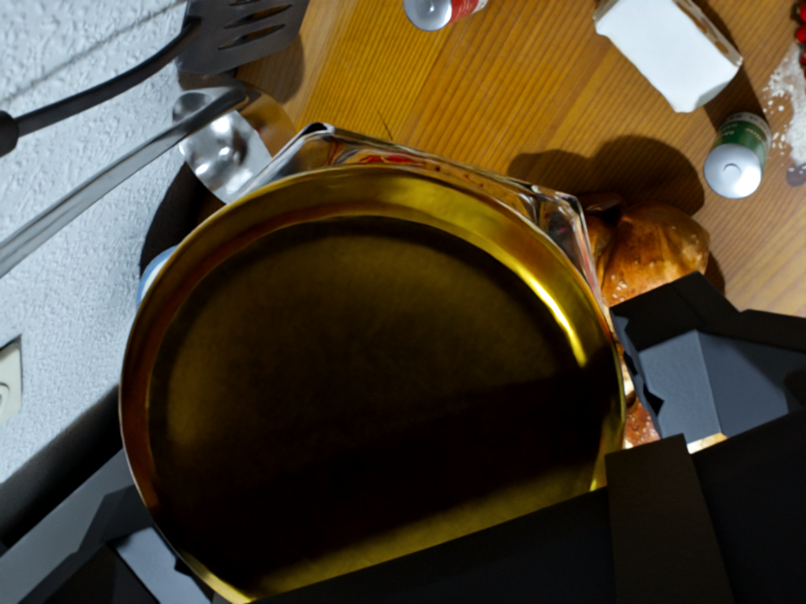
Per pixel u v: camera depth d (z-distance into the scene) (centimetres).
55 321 50.9
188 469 9.2
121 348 64.5
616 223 38.3
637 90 36.0
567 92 38.0
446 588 6.0
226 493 9.3
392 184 8.4
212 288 8.7
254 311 8.7
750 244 37.0
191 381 9.0
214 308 8.8
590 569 5.5
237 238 8.6
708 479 5.8
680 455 6.1
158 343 8.9
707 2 31.9
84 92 27.1
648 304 10.2
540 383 8.7
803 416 5.9
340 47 43.7
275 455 9.1
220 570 9.5
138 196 50.0
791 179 34.1
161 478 9.3
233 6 34.7
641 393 10.8
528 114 39.8
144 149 34.7
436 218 8.3
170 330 8.8
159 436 9.2
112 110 40.9
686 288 10.1
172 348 8.9
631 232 35.3
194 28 32.5
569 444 8.8
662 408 9.7
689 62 31.4
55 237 44.2
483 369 8.7
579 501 6.3
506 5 37.1
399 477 9.0
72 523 60.1
